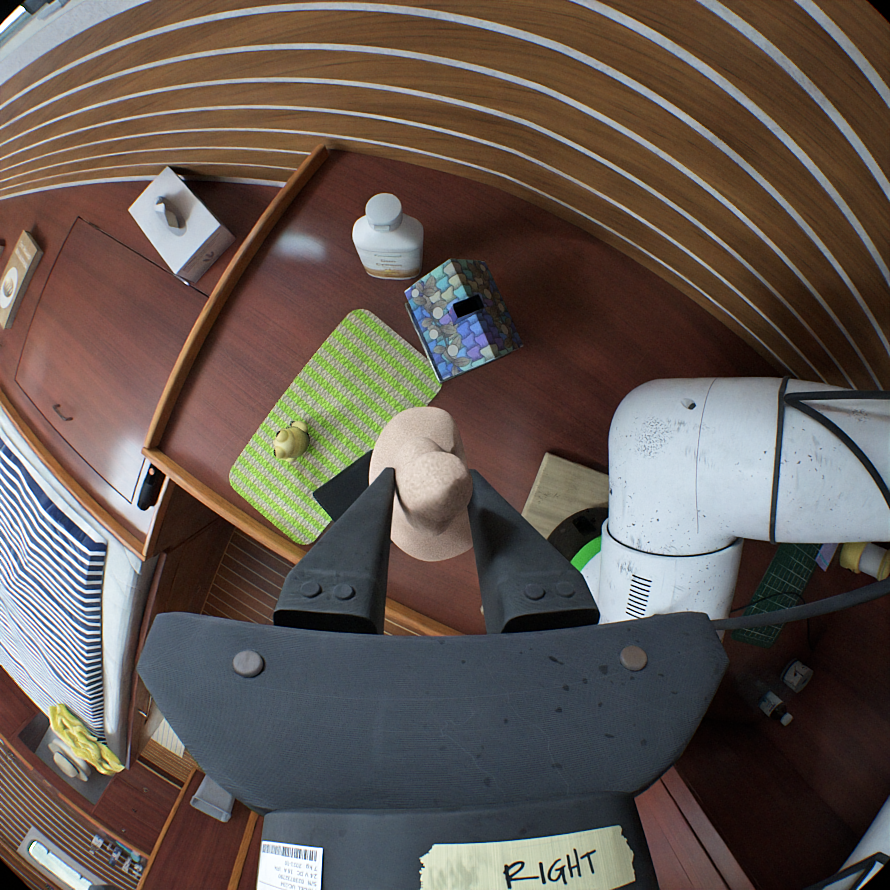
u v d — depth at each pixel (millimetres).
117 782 1056
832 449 149
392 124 345
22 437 567
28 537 530
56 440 576
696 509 235
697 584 241
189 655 53
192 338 410
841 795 231
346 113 335
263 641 60
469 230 449
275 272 437
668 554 254
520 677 58
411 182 434
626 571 278
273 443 460
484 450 486
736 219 272
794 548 560
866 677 408
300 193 424
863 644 476
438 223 445
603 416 492
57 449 579
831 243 200
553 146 315
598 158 307
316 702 50
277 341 449
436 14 171
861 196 127
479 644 64
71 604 573
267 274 436
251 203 561
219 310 430
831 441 150
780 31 58
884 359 258
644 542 268
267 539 451
